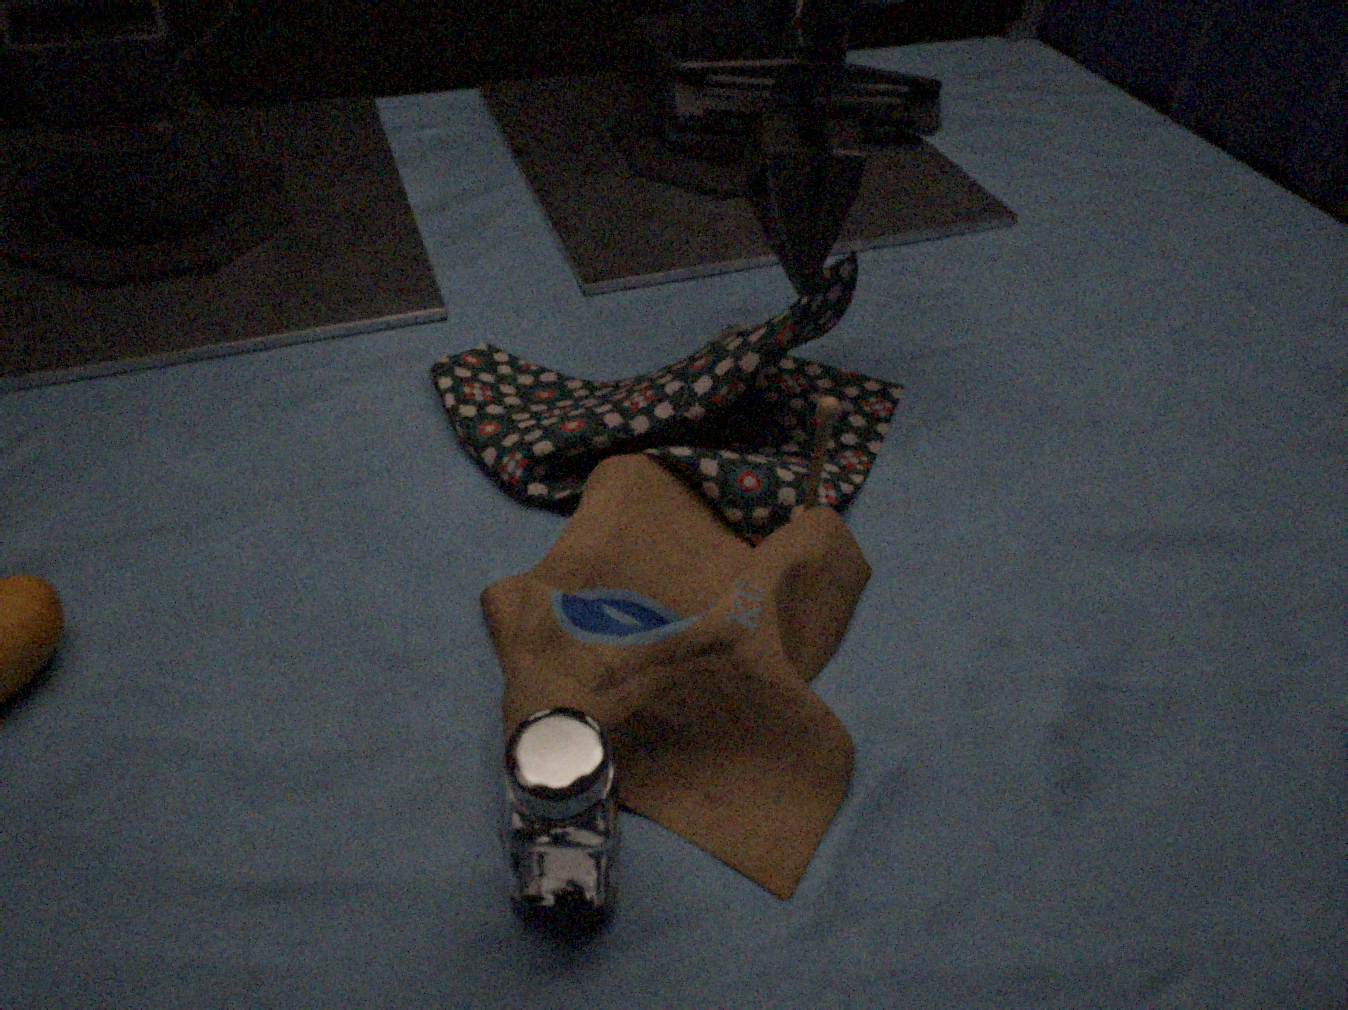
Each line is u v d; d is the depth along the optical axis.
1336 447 0.636
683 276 0.743
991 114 0.998
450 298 0.716
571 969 0.383
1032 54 1.127
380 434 0.605
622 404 0.568
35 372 0.618
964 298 0.746
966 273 0.772
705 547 0.526
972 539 0.562
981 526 0.570
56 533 0.535
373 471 0.581
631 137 0.880
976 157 0.924
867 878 0.415
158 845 0.412
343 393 0.632
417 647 0.491
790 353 0.685
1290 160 0.927
